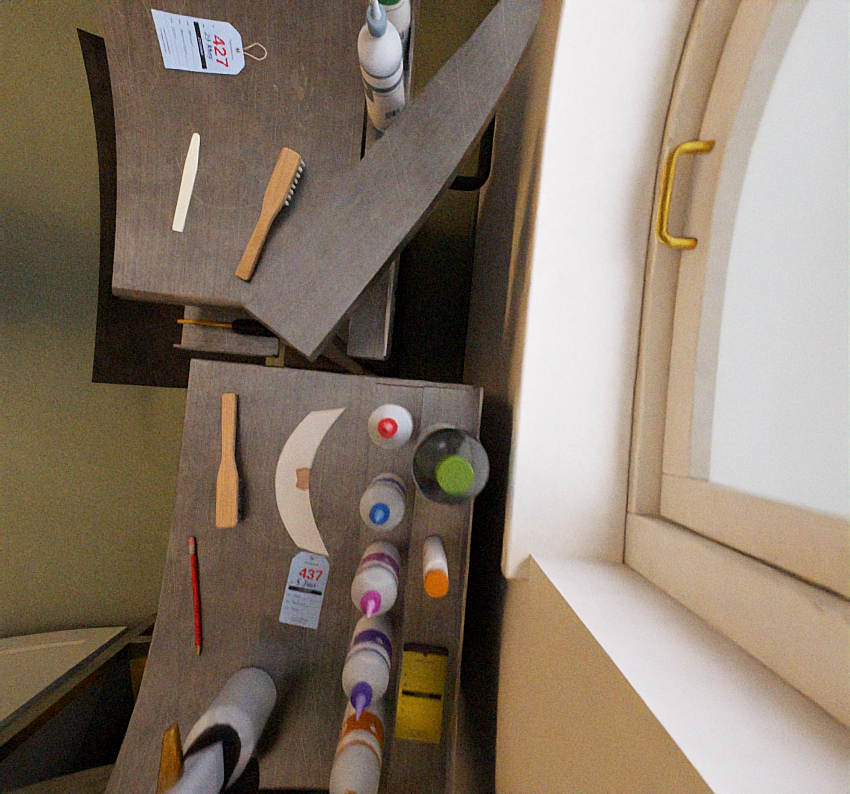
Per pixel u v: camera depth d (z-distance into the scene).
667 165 0.470
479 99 0.565
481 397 0.582
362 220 0.561
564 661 0.373
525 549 0.498
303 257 0.559
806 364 0.356
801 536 0.326
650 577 0.445
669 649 0.318
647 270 0.507
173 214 0.725
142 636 1.439
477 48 0.566
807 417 0.351
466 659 0.895
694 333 0.451
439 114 0.564
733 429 0.416
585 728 0.331
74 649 1.414
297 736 0.717
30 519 1.628
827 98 0.400
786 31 0.454
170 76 0.732
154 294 0.723
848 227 0.352
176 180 0.727
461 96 0.565
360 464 0.730
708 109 0.492
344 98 0.730
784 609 0.307
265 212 0.699
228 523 0.693
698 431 0.443
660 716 0.249
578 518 0.499
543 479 0.501
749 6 0.484
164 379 1.634
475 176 1.137
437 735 0.621
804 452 0.351
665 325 0.494
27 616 1.617
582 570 0.459
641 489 0.488
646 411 0.491
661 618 0.366
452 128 0.564
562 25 0.518
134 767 0.718
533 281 0.509
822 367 0.346
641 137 0.513
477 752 0.721
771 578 0.321
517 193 0.799
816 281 0.361
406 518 0.682
